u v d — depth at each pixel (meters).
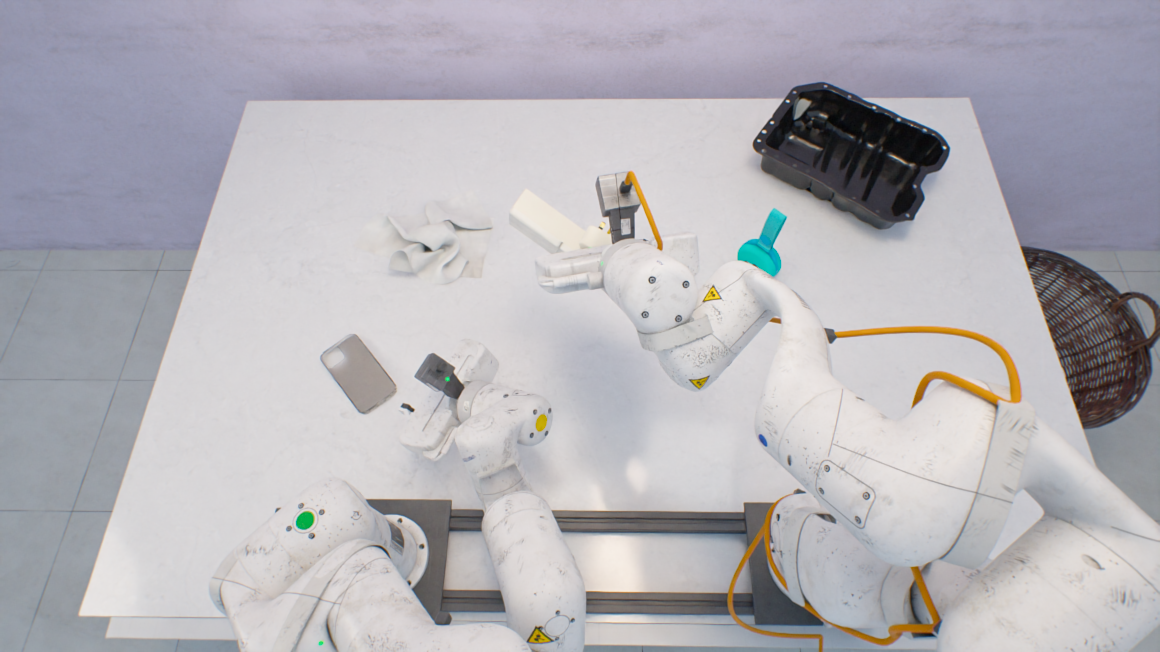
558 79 1.504
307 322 1.210
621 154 1.377
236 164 1.383
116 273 2.142
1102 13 1.332
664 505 1.049
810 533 0.640
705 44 1.412
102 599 1.000
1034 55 1.428
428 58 1.455
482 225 1.284
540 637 0.634
